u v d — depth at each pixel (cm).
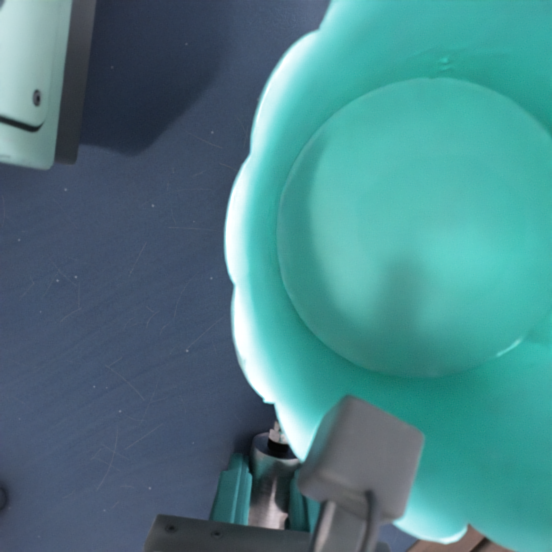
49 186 26.0
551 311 25.4
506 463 19.0
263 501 25.4
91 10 19.2
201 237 26.1
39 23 14.8
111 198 26.0
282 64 12.8
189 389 27.6
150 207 26.0
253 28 24.3
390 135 24.6
